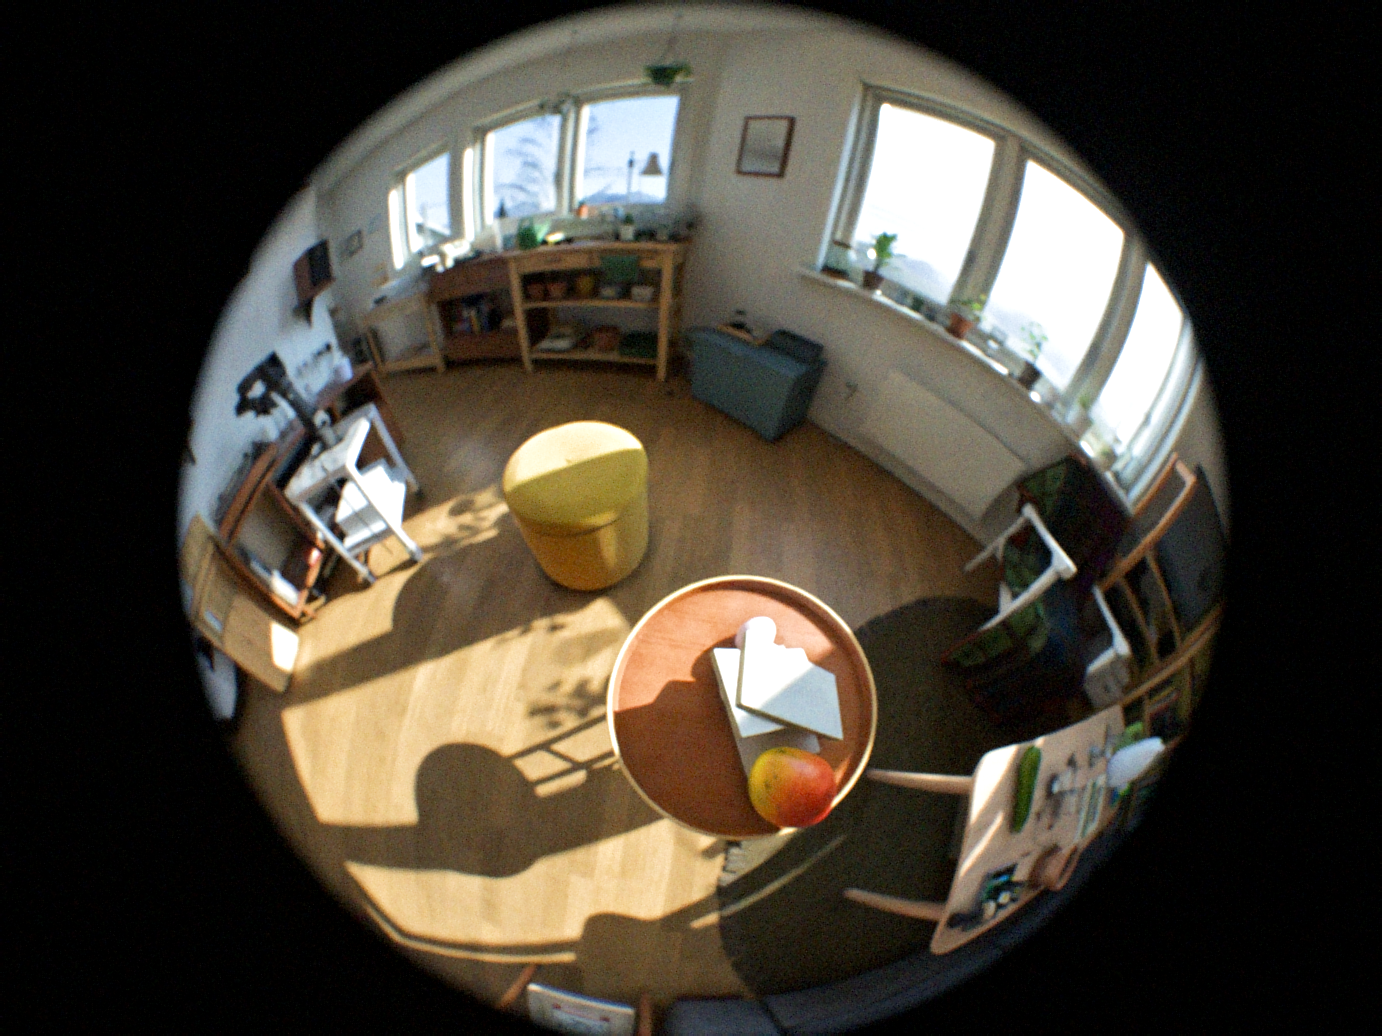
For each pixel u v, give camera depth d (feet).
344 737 1.481
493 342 5.671
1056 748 1.013
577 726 2.451
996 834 0.737
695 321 6.323
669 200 4.462
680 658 1.659
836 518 4.410
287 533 2.007
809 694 1.421
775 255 4.281
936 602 3.697
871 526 4.408
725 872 1.716
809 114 1.878
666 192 4.305
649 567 3.592
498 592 3.121
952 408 3.673
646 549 3.732
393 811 1.253
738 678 1.326
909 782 1.776
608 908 1.324
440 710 2.192
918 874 1.458
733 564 3.748
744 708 1.205
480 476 4.115
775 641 1.776
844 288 3.702
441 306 4.877
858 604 3.586
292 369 1.496
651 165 3.171
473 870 1.211
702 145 3.163
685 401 5.793
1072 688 1.642
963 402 3.704
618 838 1.846
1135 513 1.662
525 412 5.165
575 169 3.668
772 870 1.725
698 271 5.423
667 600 1.795
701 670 1.631
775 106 1.968
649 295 4.893
